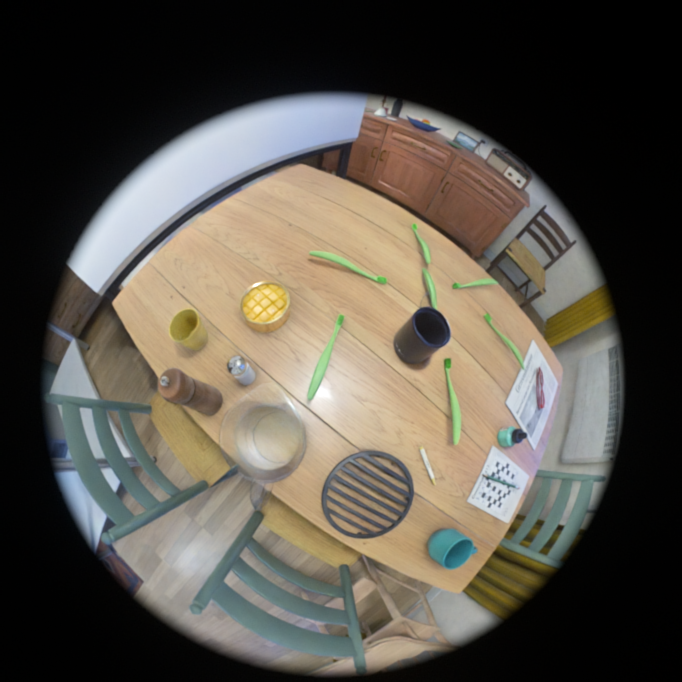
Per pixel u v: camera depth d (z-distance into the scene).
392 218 0.589
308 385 0.455
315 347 0.473
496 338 0.539
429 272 0.553
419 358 0.448
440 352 0.504
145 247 0.518
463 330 0.526
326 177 0.616
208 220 0.523
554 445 0.982
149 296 0.455
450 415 0.476
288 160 0.700
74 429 0.280
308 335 0.476
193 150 0.335
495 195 0.829
